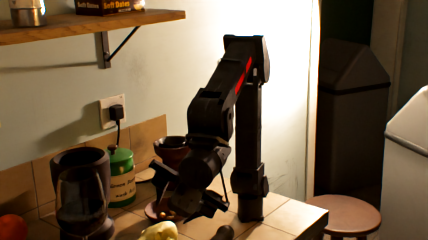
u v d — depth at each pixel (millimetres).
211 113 837
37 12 960
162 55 1469
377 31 2988
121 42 1342
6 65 1108
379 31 2980
